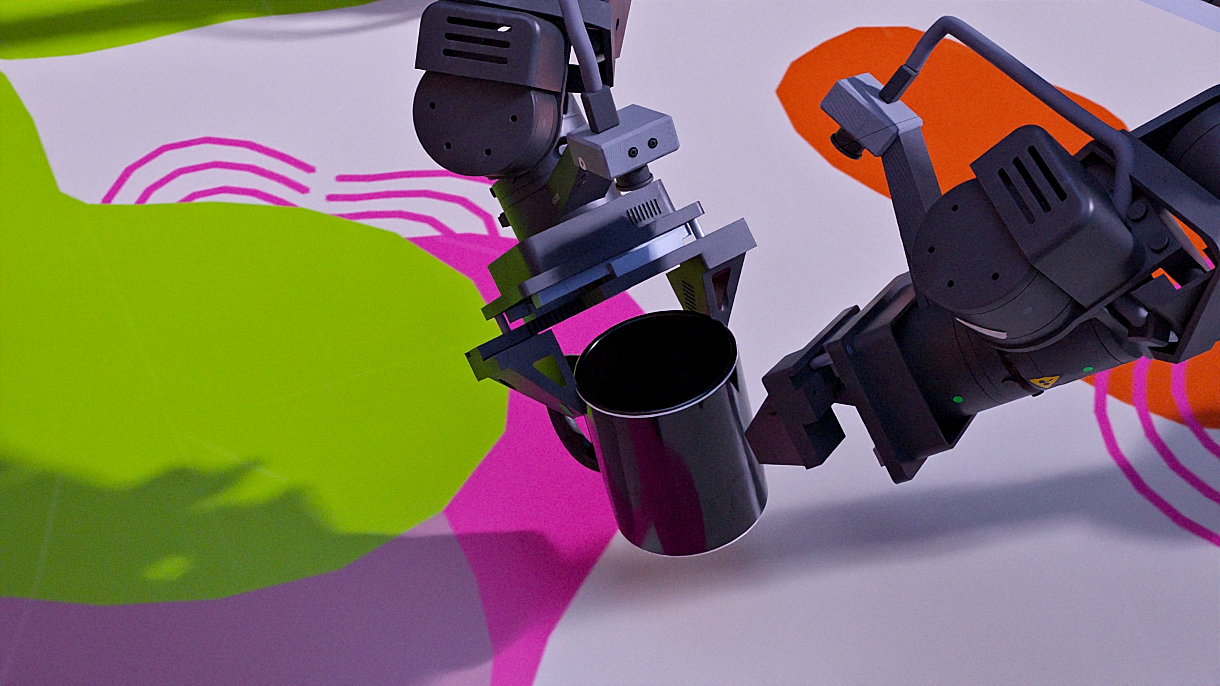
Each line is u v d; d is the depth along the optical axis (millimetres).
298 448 875
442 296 947
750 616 796
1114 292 578
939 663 776
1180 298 568
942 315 640
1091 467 850
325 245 978
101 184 1020
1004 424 870
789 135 1030
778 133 1032
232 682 782
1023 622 790
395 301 945
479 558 824
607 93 611
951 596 800
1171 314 575
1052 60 1070
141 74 1091
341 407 893
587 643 789
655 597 805
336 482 859
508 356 701
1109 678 768
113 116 1063
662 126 610
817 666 777
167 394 904
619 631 793
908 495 842
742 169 1010
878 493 843
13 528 847
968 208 584
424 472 862
